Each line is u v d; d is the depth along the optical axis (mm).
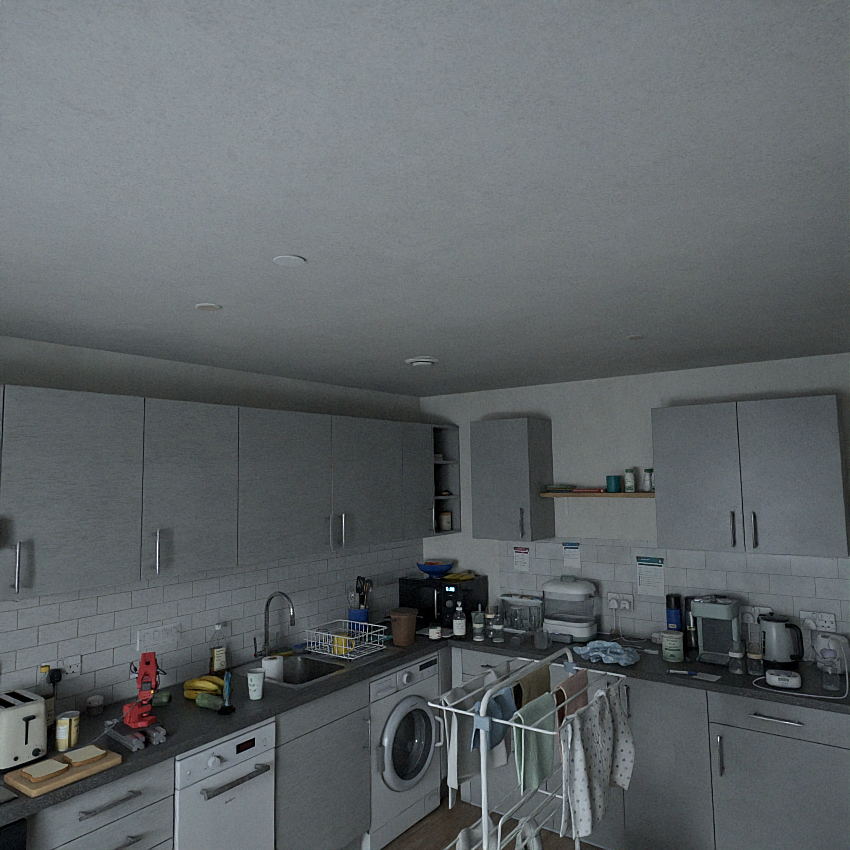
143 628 2819
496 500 3828
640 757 3008
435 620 3977
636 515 3666
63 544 2265
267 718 2579
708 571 3415
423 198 1303
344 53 853
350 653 3394
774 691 2690
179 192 1257
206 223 1411
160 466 2586
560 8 777
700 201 1340
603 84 930
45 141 1060
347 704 3007
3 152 1093
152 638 2840
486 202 1327
